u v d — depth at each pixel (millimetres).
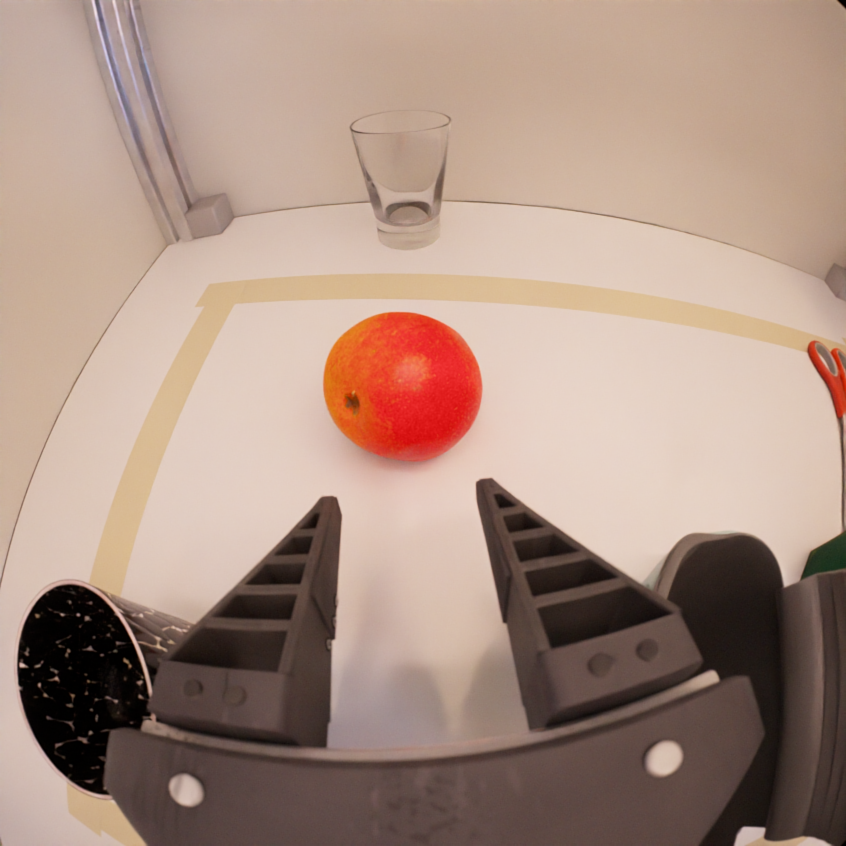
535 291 289
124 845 86
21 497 211
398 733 144
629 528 189
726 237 336
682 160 280
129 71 195
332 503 119
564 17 190
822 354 245
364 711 151
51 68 127
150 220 343
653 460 209
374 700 154
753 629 93
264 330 282
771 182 256
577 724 55
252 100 278
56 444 240
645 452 212
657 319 271
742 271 314
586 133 286
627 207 344
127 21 152
